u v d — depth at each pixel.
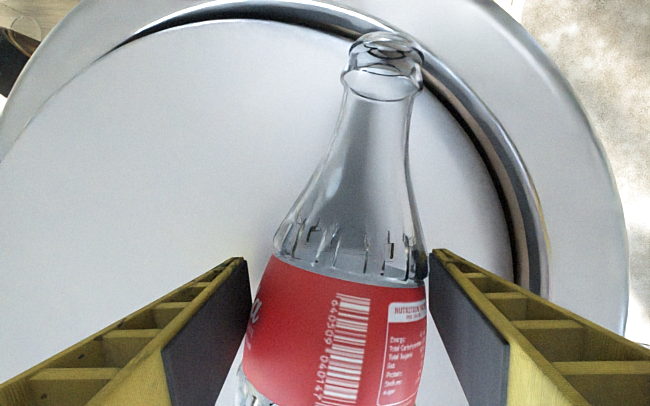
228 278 0.086
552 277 0.105
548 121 0.101
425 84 0.173
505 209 0.167
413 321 0.080
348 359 0.072
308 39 0.122
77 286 0.119
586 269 0.103
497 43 0.101
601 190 0.100
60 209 0.119
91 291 0.119
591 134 0.100
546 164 0.102
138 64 0.120
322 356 0.073
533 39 0.101
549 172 0.102
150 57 0.120
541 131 0.101
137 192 0.120
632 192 1.098
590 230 0.102
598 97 1.086
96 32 0.124
